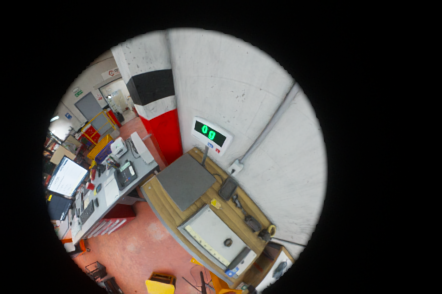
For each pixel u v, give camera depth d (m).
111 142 0.925
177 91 0.348
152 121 0.450
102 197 0.488
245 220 0.360
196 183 0.477
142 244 0.915
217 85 0.185
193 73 0.192
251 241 0.291
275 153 0.176
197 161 0.565
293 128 0.078
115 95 3.298
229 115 0.259
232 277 0.176
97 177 0.601
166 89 0.320
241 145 0.312
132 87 0.234
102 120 2.050
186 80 0.246
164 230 1.062
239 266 0.209
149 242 0.945
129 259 0.712
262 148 0.221
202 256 0.302
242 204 0.433
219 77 0.151
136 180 0.551
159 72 0.207
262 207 0.363
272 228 0.286
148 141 2.039
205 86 0.221
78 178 0.397
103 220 0.510
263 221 0.338
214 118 0.335
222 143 0.268
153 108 0.380
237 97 0.172
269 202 0.292
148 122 0.458
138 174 0.574
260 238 0.282
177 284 0.500
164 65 0.182
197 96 0.296
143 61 0.121
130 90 0.285
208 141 0.318
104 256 0.608
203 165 0.547
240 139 0.296
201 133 0.322
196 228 0.391
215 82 0.179
